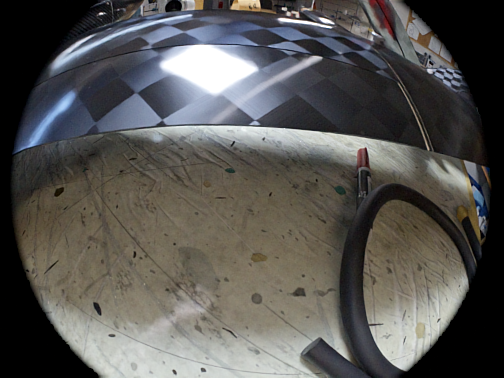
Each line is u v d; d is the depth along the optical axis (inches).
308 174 8.88
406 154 11.70
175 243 6.09
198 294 5.21
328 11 233.51
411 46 7.68
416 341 4.08
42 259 4.48
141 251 5.76
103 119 2.95
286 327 4.82
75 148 8.44
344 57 4.40
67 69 3.54
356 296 4.60
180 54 3.72
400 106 3.89
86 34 5.05
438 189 9.81
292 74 3.70
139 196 7.10
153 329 4.29
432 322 4.46
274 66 3.75
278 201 7.72
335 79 3.84
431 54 69.11
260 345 4.43
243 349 4.31
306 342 4.52
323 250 6.55
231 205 7.37
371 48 5.40
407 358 3.69
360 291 4.68
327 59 4.17
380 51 5.51
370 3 7.66
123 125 2.94
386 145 11.87
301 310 5.18
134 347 3.78
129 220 6.39
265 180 8.35
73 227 5.71
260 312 5.07
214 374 3.72
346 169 9.48
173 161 8.48
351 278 4.92
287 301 5.34
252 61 3.76
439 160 12.56
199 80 3.41
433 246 6.88
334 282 5.81
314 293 5.55
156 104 3.13
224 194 7.65
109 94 3.16
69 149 8.35
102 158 8.16
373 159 10.46
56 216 5.78
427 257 6.49
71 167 7.55
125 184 7.37
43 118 2.85
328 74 3.88
